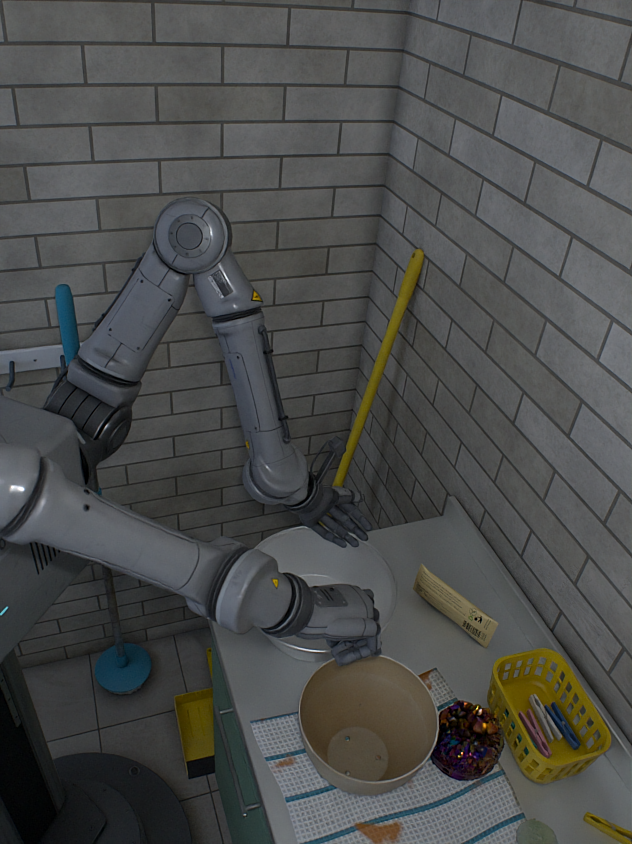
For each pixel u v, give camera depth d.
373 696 0.962
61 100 1.111
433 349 1.311
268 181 1.316
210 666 1.927
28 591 0.813
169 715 1.857
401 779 0.801
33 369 1.374
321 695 0.937
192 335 1.465
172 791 1.651
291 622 0.673
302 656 1.027
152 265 0.854
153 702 1.884
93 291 1.331
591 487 0.943
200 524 1.817
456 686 1.038
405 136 1.290
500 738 0.895
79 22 1.051
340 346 1.617
